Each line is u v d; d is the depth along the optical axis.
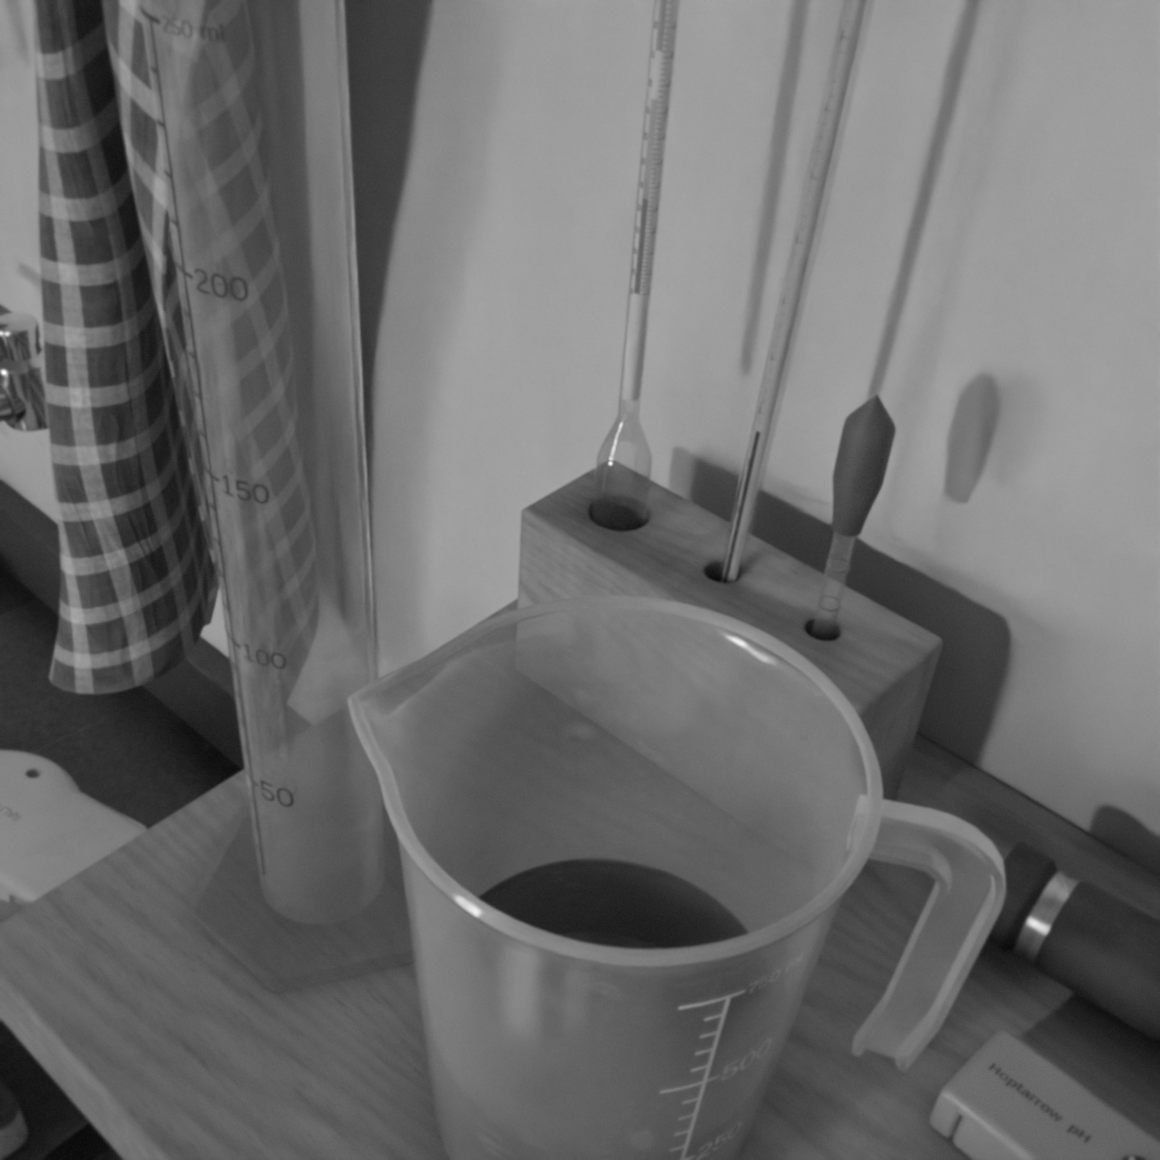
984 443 0.439
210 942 0.425
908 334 0.440
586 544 0.466
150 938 0.425
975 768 0.500
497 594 0.663
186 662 0.908
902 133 0.411
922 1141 0.387
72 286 0.572
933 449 0.453
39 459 0.979
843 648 0.431
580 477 0.496
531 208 0.531
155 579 0.667
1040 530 0.439
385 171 0.581
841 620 0.442
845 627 0.439
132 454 0.621
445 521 0.666
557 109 0.500
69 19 0.511
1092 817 0.476
